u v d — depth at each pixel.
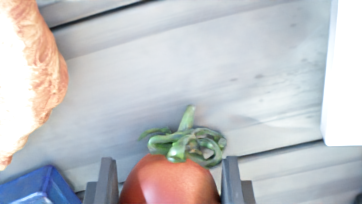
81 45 0.272
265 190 0.331
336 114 0.272
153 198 0.271
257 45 0.269
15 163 0.323
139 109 0.297
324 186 0.327
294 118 0.297
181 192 0.270
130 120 0.301
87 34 0.268
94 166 0.323
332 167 0.317
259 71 0.279
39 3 0.257
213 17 0.260
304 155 0.312
